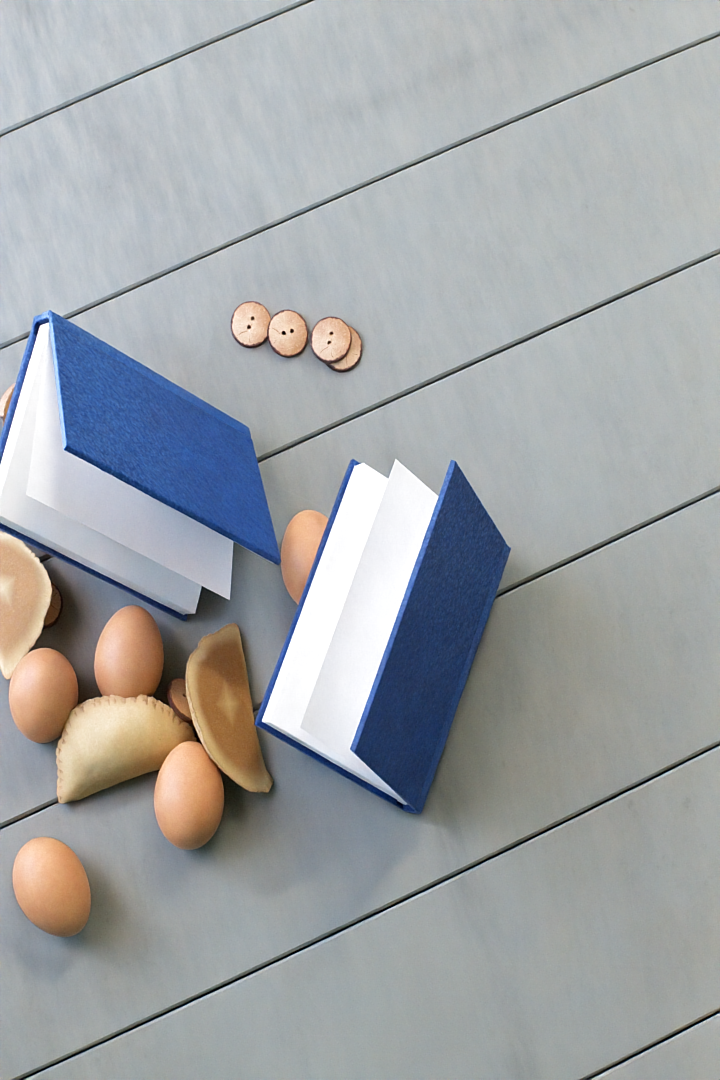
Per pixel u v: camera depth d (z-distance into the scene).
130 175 1.104
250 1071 0.972
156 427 0.958
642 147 1.104
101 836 1.005
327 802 1.008
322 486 1.053
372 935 0.989
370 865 0.999
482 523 0.973
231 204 1.098
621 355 1.070
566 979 0.981
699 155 1.102
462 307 1.079
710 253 1.086
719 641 1.027
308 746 0.973
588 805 1.005
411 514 0.969
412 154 1.105
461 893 0.994
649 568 1.038
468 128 1.109
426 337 1.075
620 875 0.995
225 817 1.006
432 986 0.982
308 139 1.108
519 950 0.986
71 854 0.973
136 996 0.983
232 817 1.006
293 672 0.966
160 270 1.088
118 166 1.106
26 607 1.008
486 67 1.119
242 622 1.034
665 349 1.071
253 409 1.065
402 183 1.100
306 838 1.003
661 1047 0.971
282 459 1.057
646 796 1.005
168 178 1.103
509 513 1.047
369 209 1.096
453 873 0.998
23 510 0.949
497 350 1.073
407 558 0.970
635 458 1.054
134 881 0.998
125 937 0.991
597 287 1.081
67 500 0.928
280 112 1.113
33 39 1.129
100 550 0.979
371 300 1.081
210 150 1.107
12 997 0.983
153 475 0.920
